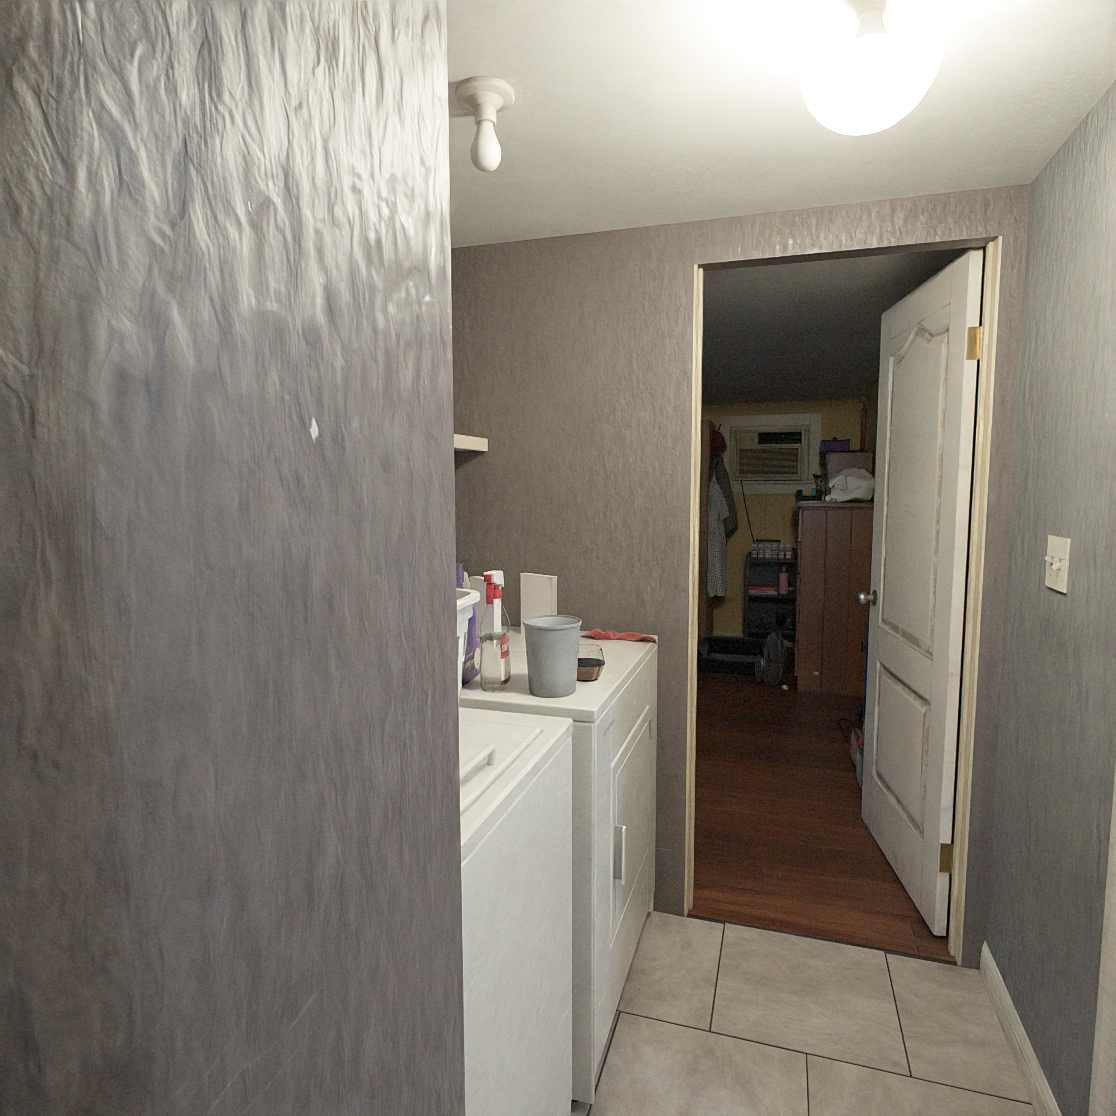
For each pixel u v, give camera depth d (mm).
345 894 475
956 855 2019
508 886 1072
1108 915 1220
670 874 2239
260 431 387
